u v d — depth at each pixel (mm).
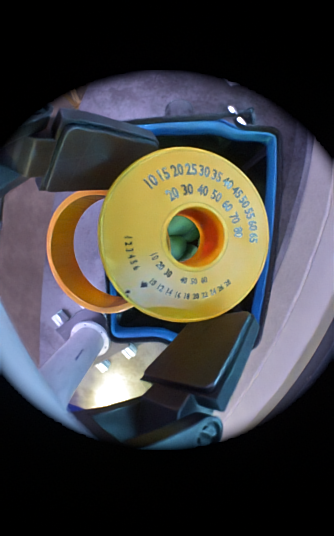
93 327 497
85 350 415
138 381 575
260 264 77
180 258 379
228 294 74
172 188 64
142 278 64
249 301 277
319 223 308
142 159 60
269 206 221
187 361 53
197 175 66
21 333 1693
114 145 53
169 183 63
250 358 411
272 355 337
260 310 237
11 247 1516
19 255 1522
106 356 524
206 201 68
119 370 573
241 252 74
